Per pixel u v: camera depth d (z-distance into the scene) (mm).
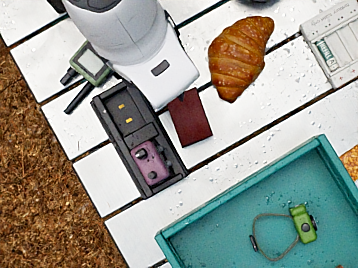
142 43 904
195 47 1299
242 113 1294
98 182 1293
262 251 1267
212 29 1300
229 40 1249
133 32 865
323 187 1274
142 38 892
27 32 1305
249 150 1291
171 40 935
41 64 1303
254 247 1248
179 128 1243
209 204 1189
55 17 1305
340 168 1188
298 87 1294
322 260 1270
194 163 1292
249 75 1255
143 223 1289
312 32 1273
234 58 1244
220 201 1189
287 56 1296
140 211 1290
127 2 824
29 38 1319
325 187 1274
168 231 1188
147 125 1255
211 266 1272
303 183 1275
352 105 1291
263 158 1290
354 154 1273
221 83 1260
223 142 1292
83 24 841
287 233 1272
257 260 1271
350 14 1273
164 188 1251
